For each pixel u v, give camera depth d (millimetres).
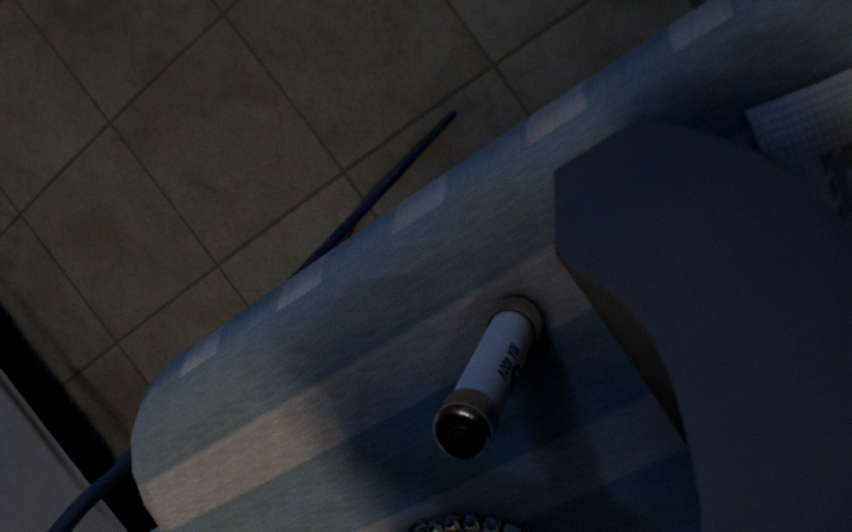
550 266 158
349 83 1092
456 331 173
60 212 1378
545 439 175
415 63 1044
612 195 93
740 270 66
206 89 1178
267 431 204
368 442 194
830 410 51
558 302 161
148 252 1343
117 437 1549
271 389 198
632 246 81
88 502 352
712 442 57
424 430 186
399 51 1045
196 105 1196
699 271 70
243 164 1209
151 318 1398
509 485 183
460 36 1005
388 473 195
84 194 1343
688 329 66
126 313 1415
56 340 1506
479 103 1034
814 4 116
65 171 1338
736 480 54
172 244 1318
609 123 143
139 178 1289
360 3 1036
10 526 1348
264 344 195
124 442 1547
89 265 1402
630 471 170
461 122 1055
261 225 1241
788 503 50
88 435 1578
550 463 177
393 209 179
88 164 1315
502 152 158
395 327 178
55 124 1306
